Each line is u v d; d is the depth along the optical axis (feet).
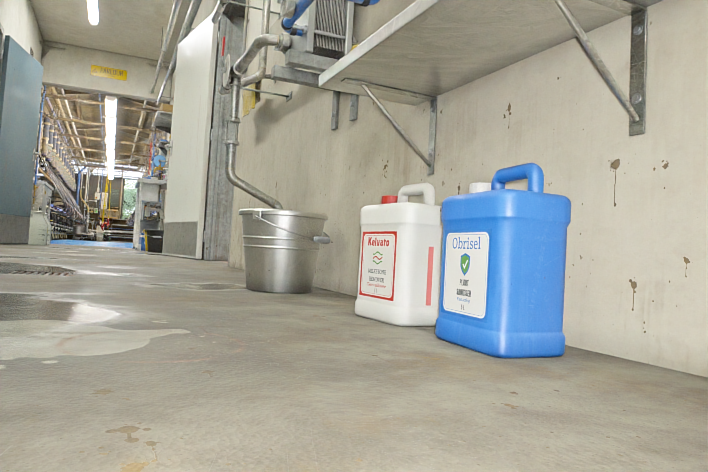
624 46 2.651
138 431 1.203
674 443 1.318
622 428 1.426
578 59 2.921
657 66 2.476
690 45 2.332
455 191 3.903
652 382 2.025
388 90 4.073
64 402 1.375
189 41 15.669
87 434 1.162
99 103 30.347
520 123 3.317
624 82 2.639
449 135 4.021
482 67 3.497
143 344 2.220
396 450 1.185
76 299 3.646
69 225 53.787
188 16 16.056
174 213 15.630
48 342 2.130
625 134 2.616
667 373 2.215
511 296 2.392
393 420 1.401
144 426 1.239
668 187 2.390
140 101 37.145
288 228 5.106
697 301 2.234
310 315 3.554
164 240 16.250
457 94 3.961
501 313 2.393
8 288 4.071
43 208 25.570
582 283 2.798
